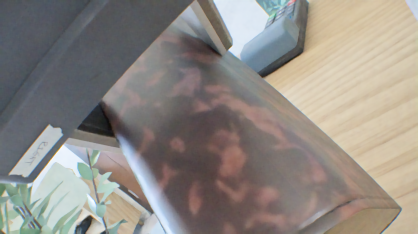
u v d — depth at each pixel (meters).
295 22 0.428
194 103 0.108
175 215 0.094
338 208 0.079
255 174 0.089
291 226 0.079
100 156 2.332
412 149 0.181
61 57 0.073
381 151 0.201
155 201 0.102
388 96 0.227
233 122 0.100
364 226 0.097
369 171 0.199
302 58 0.394
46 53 0.071
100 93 0.091
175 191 0.097
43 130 0.086
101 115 0.141
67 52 0.073
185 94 0.111
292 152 0.091
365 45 0.298
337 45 0.344
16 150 0.084
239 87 0.113
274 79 0.419
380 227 0.116
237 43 1.588
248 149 0.093
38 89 0.075
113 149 0.145
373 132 0.218
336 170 0.093
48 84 0.076
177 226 0.093
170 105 0.112
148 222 2.612
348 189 0.086
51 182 1.113
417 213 0.154
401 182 0.174
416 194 0.161
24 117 0.078
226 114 0.102
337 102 0.276
